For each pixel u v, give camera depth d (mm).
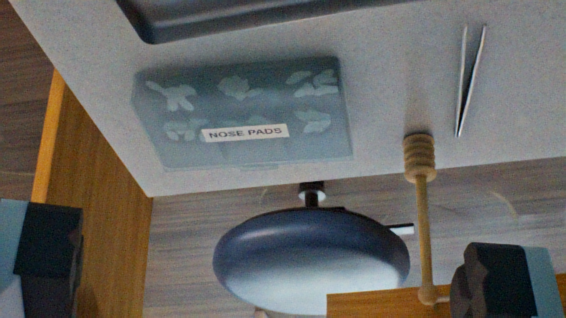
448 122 586
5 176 2534
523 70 538
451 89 556
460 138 602
